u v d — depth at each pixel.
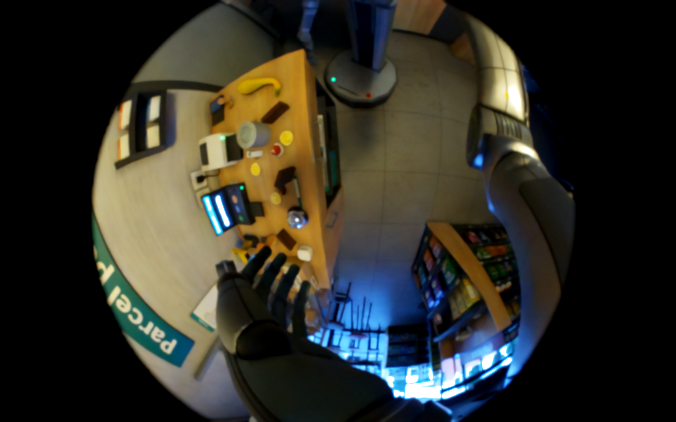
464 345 0.491
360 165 1.305
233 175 0.569
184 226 0.404
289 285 0.161
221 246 0.628
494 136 0.070
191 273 0.409
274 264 0.166
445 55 0.482
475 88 0.557
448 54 0.456
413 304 2.208
